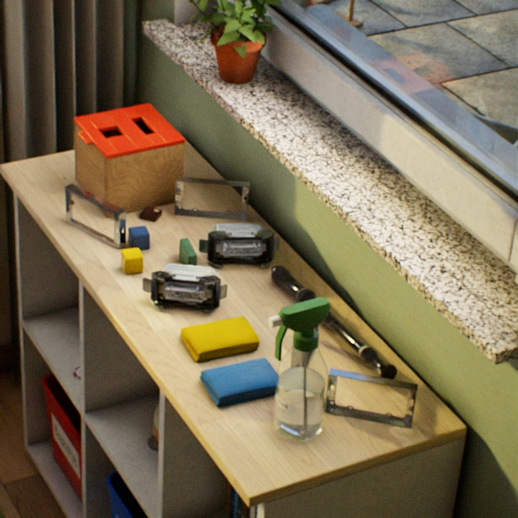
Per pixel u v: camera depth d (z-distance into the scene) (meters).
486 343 1.990
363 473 2.094
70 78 2.932
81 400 2.681
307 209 2.489
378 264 2.314
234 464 2.058
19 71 2.862
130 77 3.074
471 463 2.195
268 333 2.325
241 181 2.699
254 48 2.560
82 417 2.699
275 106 2.545
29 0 2.845
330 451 2.092
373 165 2.388
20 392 3.307
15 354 3.282
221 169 2.766
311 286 2.443
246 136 2.638
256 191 2.651
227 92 2.581
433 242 2.199
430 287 2.097
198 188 2.693
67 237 2.530
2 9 2.823
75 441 2.860
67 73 2.932
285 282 2.410
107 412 2.687
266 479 2.035
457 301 2.070
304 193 2.486
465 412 2.179
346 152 2.420
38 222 2.591
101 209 2.603
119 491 2.767
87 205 2.622
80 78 2.976
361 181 2.342
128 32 3.029
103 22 2.941
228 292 2.415
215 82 2.611
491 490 2.162
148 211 2.597
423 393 2.216
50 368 2.815
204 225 2.586
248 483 2.026
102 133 2.665
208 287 2.353
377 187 2.328
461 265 2.150
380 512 2.160
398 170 2.373
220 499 2.472
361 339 2.324
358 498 2.118
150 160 2.569
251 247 2.464
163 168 2.592
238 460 2.066
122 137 2.576
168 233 2.558
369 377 2.125
